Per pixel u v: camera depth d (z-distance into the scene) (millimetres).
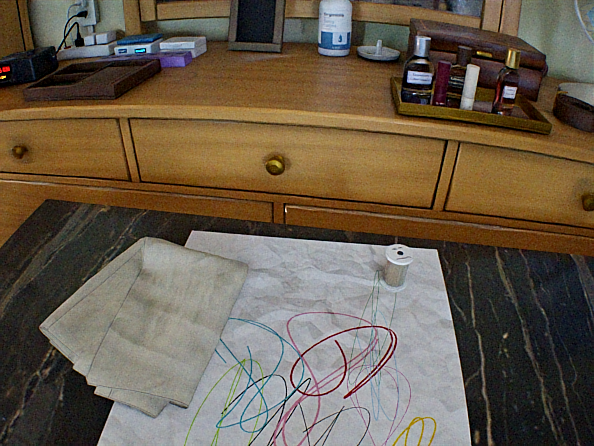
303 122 590
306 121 588
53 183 771
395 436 312
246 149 648
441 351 383
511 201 616
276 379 363
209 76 733
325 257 500
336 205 685
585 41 829
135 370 343
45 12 1035
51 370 354
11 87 802
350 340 399
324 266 487
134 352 361
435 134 563
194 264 454
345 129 600
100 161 712
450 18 830
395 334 403
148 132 658
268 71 754
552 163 560
